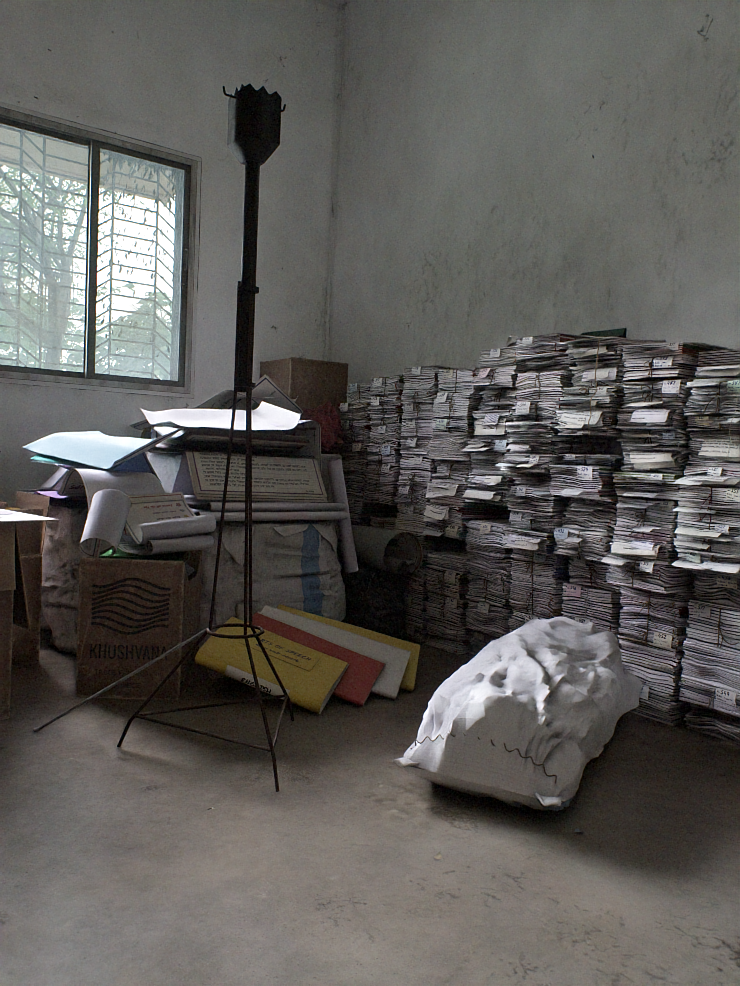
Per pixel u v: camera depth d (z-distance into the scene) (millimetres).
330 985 1276
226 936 1390
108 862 1615
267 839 1735
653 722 2643
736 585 2460
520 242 3587
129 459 3247
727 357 2462
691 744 2453
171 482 3684
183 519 2760
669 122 3005
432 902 1522
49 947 1342
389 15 4355
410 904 1512
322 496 3430
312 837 1753
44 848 1660
